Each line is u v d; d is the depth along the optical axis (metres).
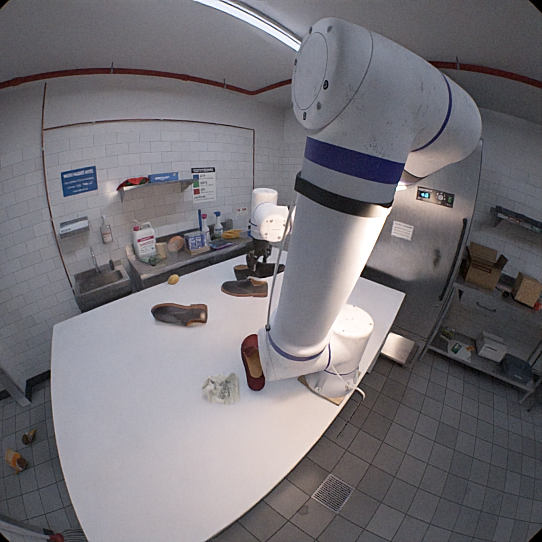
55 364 0.594
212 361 0.778
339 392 0.603
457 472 0.629
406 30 0.489
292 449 0.469
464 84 0.725
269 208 0.687
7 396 0.761
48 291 1.130
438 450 0.839
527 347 1.042
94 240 1.364
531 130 0.605
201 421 0.539
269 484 0.372
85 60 0.579
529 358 0.982
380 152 0.170
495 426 0.787
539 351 0.916
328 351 0.524
